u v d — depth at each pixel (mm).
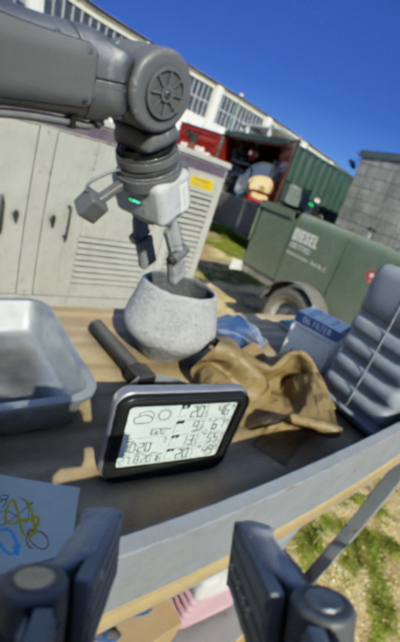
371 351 522
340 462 329
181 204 364
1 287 1627
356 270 2649
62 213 1617
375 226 6086
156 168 317
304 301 2783
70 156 1499
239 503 248
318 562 995
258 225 3468
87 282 1874
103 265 1881
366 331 528
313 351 678
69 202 1608
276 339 808
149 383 473
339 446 496
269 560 88
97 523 99
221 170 1967
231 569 107
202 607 750
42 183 1494
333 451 481
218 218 9506
